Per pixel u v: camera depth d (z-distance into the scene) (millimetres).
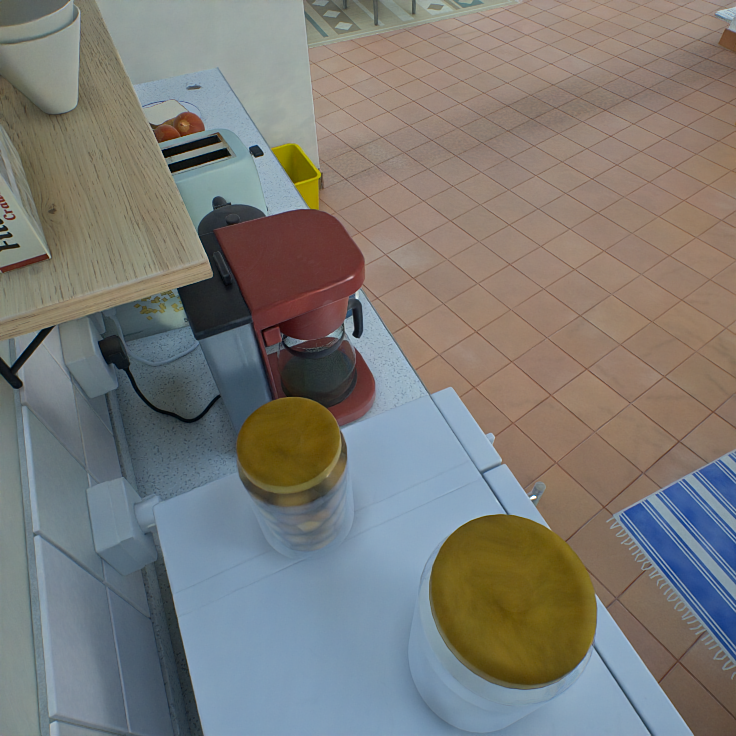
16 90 627
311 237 736
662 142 3073
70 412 693
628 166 2941
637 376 2106
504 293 2387
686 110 3270
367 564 528
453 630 316
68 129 576
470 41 3884
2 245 428
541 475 1864
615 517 1768
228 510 564
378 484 578
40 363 650
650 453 1907
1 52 514
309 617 500
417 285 2425
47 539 493
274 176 1386
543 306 2336
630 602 1615
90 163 538
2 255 434
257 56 2271
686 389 2067
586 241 2584
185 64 2181
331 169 2974
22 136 569
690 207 2722
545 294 2379
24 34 509
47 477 540
